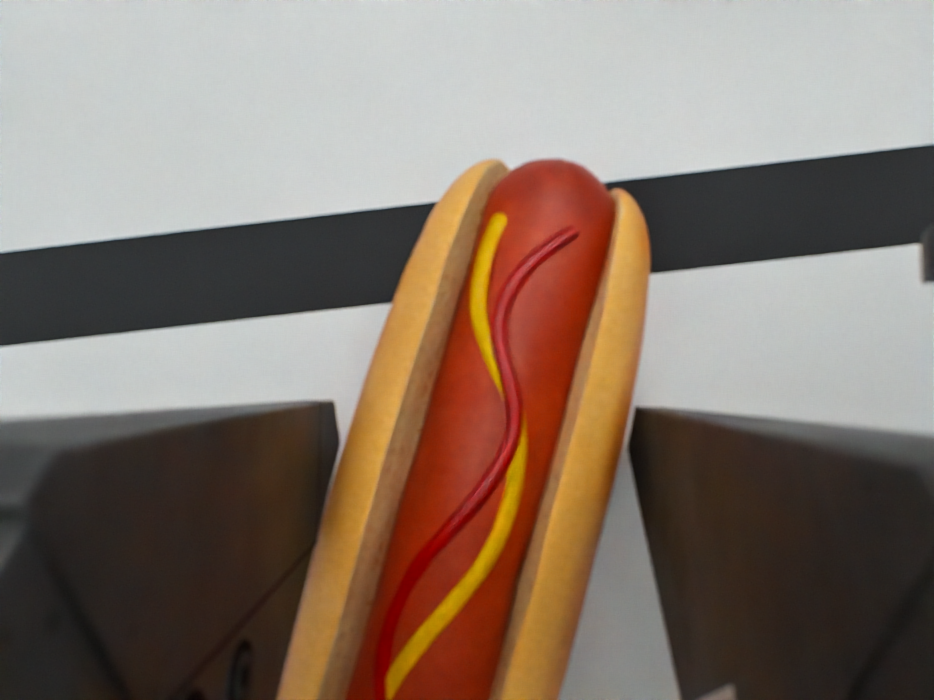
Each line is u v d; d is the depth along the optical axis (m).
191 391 0.155
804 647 0.063
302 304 0.156
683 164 0.157
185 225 0.160
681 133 0.158
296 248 0.158
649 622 0.145
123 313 0.158
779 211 0.154
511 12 0.163
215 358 0.156
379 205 0.158
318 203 0.159
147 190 0.161
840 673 0.057
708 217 0.155
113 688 0.057
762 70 0.159
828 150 0.156
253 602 0.091
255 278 0.157
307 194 0.159
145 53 0.165
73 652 0.051
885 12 0.159
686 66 0.159
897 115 0.156
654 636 0.145
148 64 0.165
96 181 0.162
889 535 0.050
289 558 0.107
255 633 0.092
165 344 0.157
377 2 0.164
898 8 0.159
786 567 0.067
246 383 0.155
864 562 0.054
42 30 0.167
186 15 0.166
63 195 0.162
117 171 0.162
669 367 0.151
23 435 0.056
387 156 0.160
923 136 0.155
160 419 0.077
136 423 0.070
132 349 0.157
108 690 0.056
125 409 0.155
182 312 0.157
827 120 0.157
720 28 0.160
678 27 0.161
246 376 0.155
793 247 0.153
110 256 0.159
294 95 0.162
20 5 0.168
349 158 0.160
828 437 0.069
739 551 0.080
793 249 0.153
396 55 0.163
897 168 0.154
